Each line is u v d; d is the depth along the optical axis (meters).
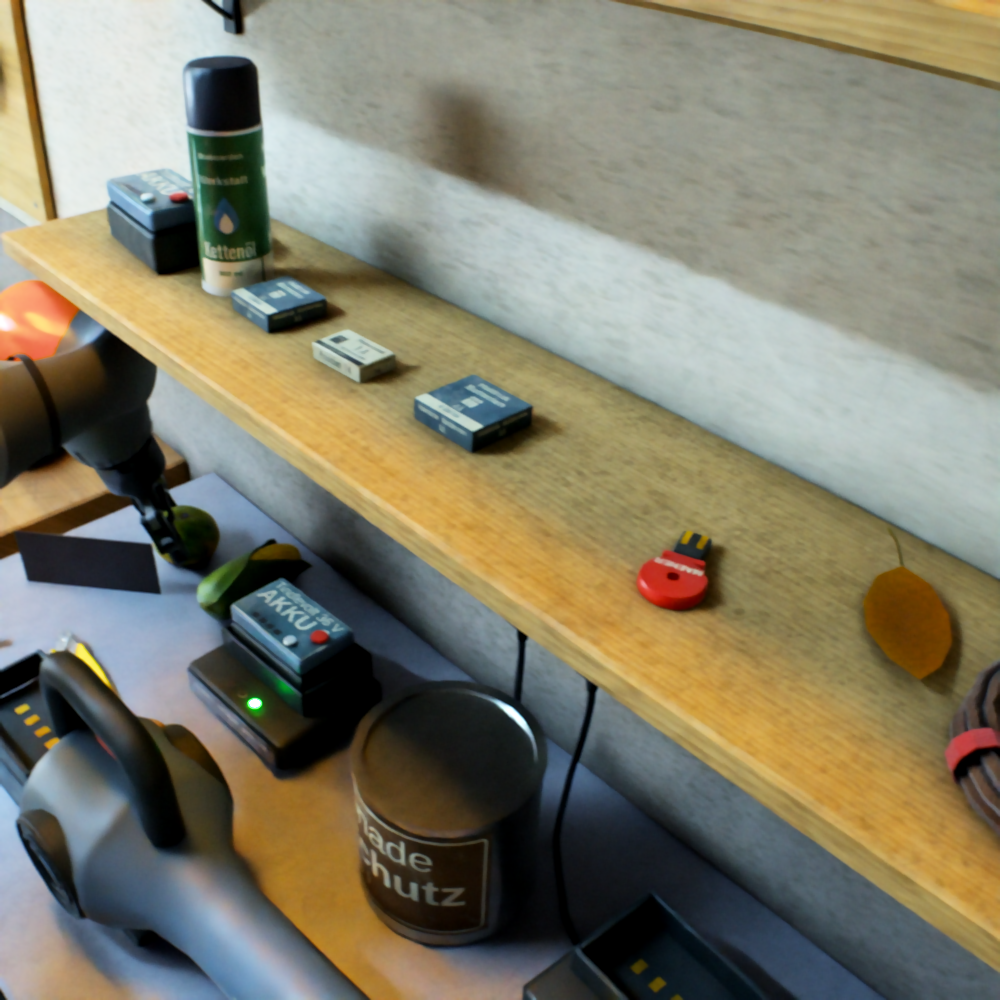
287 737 0.988
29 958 0.830
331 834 0.955
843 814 0.472
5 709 0.958
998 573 0.624
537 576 0.606
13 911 0.865
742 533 0.649
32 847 0.818
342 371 0.795
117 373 0.975
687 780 0.927
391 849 0.808
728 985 0.786
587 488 0.683
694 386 0.749
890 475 0.656
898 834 0.463
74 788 0.794
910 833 0.464
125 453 1.092
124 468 1.124
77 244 1.000
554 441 0.729
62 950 0.839
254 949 0.726
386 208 0.932
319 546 1.286
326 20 0.891
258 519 1.350
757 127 0.628
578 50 0.705
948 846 0.458
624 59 0.680
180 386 1.417
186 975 0.829
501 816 0.784
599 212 0.750
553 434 0.737
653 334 0.758
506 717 0.873
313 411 0.749
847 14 0.322
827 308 0.643
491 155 0.808
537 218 0.799
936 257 0.577
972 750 0.472
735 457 0.723
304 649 0.998
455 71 0.800
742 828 0.896
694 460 0.717
